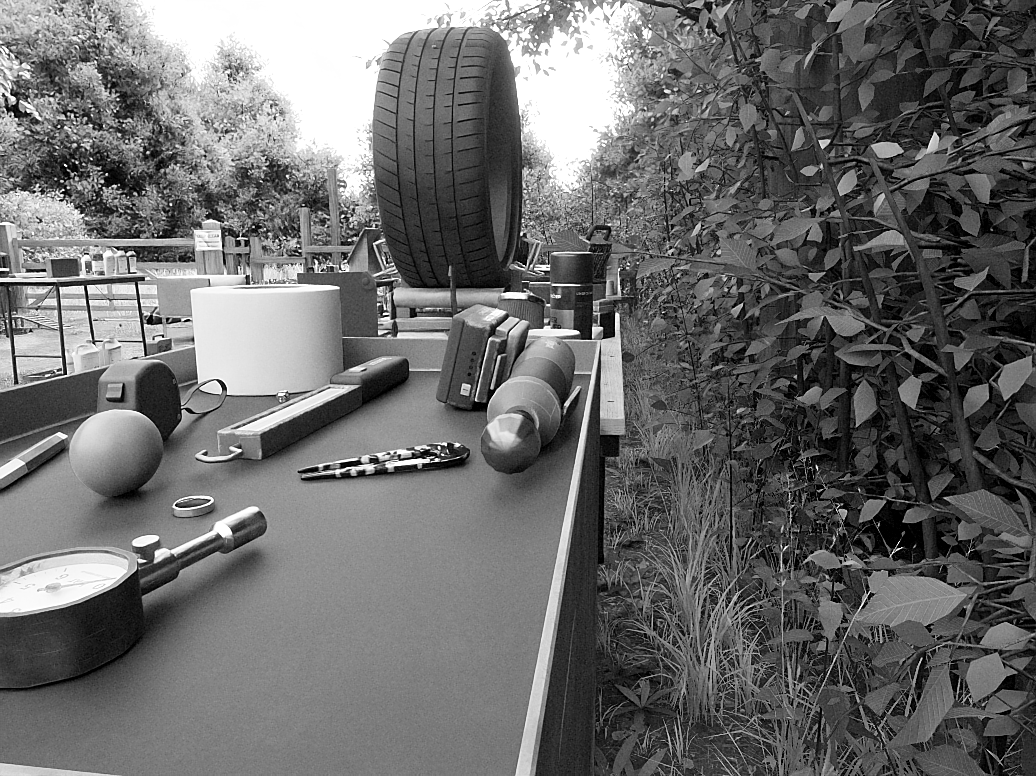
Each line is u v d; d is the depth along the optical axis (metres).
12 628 0.235
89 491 0.439
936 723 0.573
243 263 10.208
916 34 1.983
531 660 0.256
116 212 23.382
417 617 0.287
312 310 0.732
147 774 0.202
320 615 0.289
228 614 0.290
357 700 0.234
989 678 0.561
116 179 23.816
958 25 2.208
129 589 0.263
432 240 1.615
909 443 1.207
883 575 0.845
